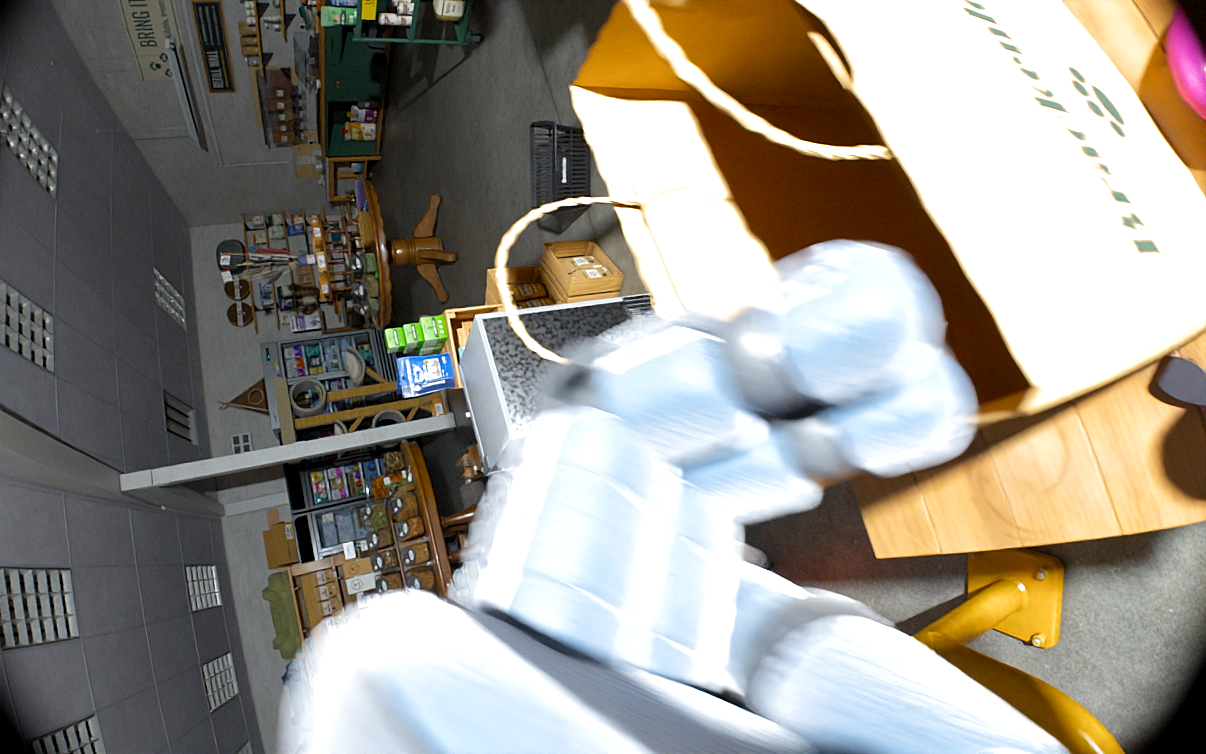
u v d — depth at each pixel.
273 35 6.808
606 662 0.067
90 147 6.199
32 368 4.464
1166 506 0.356
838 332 0.065
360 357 6.959
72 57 5.830
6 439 3.301
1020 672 0.999
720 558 0.090
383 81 7.338
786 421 0.085
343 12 3.552
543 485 0.075
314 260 5.434
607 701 0.051
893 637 0.068
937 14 0.234
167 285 8.344
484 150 4.418
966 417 0.191
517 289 2.912
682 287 0.303
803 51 0.368
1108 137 0.259
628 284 2.803
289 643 6.002
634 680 0.065
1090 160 0.227
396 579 4.881
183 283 9.023
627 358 0.081
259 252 5.202
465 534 7.003
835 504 1.848
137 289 7.111
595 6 2.681
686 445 0.080
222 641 7.445
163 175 8.432
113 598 4.997
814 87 0.412
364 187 5.174
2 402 3.943
